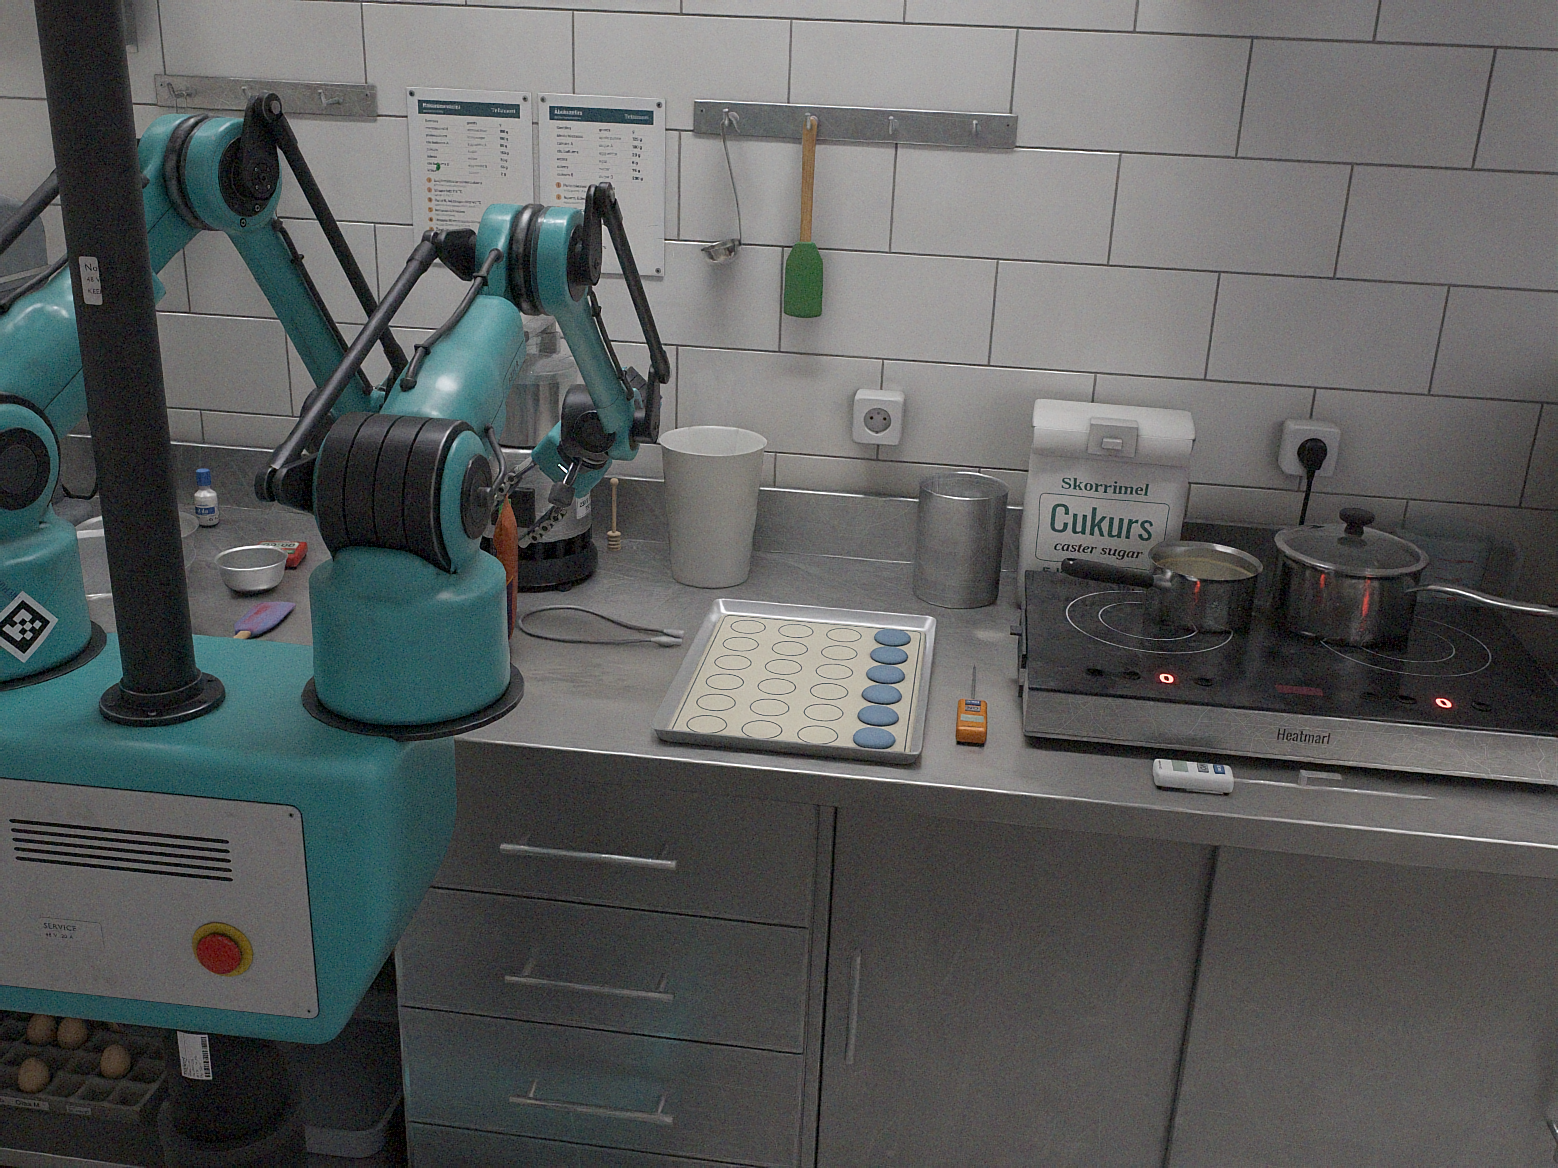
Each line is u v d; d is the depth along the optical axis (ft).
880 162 6.777
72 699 3.798
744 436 7.061
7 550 3.826
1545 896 5.282
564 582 6.859
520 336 4.231
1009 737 5.637
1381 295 6.679
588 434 5.466
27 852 3.697
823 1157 6.223
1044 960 5.746
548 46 6.800
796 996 5.780
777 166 6.846
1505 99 6.335
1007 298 6.911
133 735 3.629
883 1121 6.116
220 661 4.043
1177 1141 5.858
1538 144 6.378
